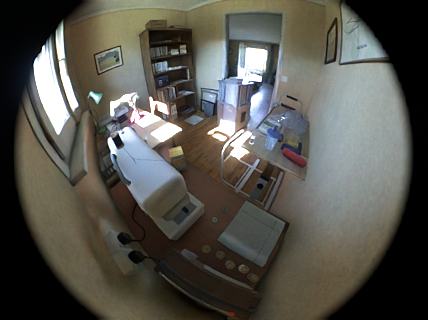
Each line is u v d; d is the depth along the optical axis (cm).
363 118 14.4
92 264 7.5
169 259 20.3
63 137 19.6
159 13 97.2
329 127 42.9
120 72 123.5
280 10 62.4
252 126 226.2
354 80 17.6
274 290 15.5
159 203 20.9
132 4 51.6
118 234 21.7
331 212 19.1
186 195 28.8
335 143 32.2
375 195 6.2
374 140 9.4
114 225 30.1
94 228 17.4
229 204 47.9
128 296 7.4
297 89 129.1
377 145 8.2
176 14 118.2
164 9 95.8
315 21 45.2
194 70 222.4
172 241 36.1
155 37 127.2
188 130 215.5
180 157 53.9
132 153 28.0
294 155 53.8
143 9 72.8
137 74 149.6
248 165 156.2
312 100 116.2
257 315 9.3
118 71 119.8
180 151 54.5
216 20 121.5
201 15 123.2
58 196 9.7
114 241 18.7
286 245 31.8
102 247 14.8
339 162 25.3
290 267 19.3
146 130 84.3
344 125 26.7
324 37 53.9
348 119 23.9
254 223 41.0
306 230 26.3
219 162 162.0
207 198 50.0
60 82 18.2
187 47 168.4
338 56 29.5
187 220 35.2
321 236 17.3
